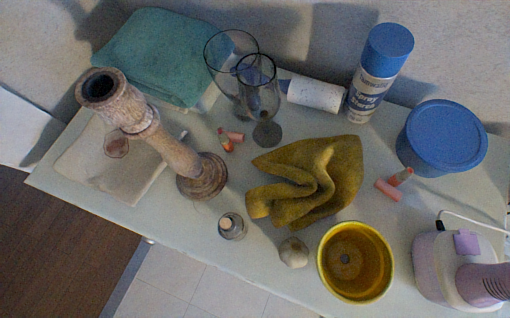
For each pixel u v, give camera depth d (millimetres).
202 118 572
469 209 493
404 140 486
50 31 545
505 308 1190
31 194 1408
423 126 466
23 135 540
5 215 1368
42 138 578
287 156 530
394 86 565
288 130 559
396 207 496
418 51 465
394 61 381
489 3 356
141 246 1300
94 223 1348
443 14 392
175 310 1199
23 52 513
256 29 567
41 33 531
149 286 1236
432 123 468
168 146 353
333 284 391
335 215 491
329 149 498
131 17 564
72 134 560
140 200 505
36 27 520
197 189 482
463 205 496
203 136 555
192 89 493
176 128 549
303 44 554
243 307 1201
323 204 495
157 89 496
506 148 539
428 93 546
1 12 463
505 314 1181
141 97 269
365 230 409
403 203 498
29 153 562
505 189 507
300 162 488
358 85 462
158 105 569
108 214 496
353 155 497
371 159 532
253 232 481
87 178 506
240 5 523
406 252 466
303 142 539
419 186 510
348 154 501
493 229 479
